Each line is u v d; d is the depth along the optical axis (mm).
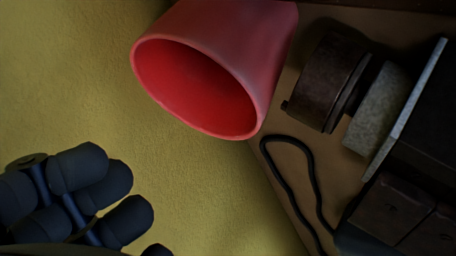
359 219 406
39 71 406
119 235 182
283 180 656
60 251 77
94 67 448
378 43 398
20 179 143
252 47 357
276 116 551
